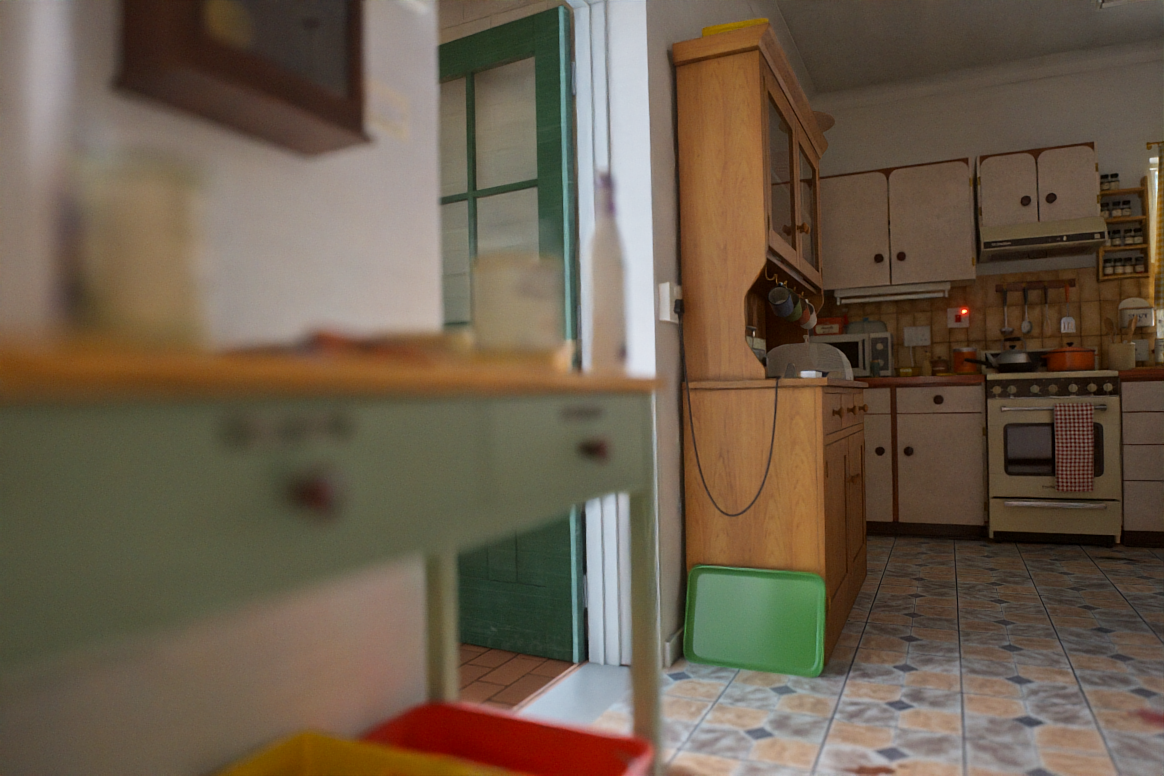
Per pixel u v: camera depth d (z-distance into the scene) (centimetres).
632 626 106.7
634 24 230.6
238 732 92.5
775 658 225.2
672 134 248.4
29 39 35.0
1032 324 444.7
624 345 103.0
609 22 234.2
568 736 109.5
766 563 233.7
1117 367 403.7
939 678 213.4
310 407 49.9
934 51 426.3
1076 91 433.6
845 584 268.5
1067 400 383.0
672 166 247.6
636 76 230.4
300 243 103.7
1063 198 409.9
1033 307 444.4
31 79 35.1
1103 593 295.3
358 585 112.4
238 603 44.6
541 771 110.9
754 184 236.5
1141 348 417.8
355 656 111.4
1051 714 186.0
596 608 235.4
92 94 77.7
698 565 241.2
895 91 474.7
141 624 39.1
